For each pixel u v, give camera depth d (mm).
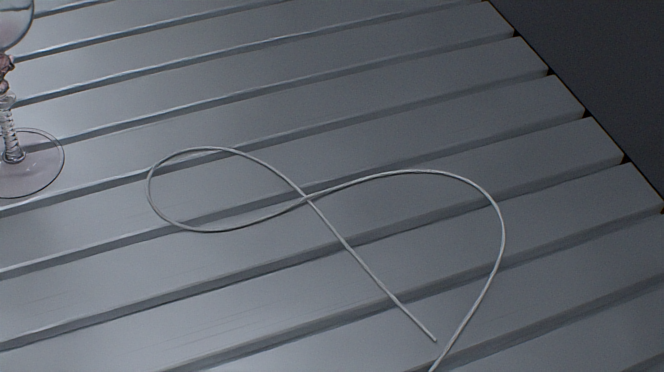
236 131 719
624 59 689
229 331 596
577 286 629
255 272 638
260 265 635
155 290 616
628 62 685
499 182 693
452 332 601
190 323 599
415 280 629
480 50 799
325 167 696
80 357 579
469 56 792
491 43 806
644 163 700
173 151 702
